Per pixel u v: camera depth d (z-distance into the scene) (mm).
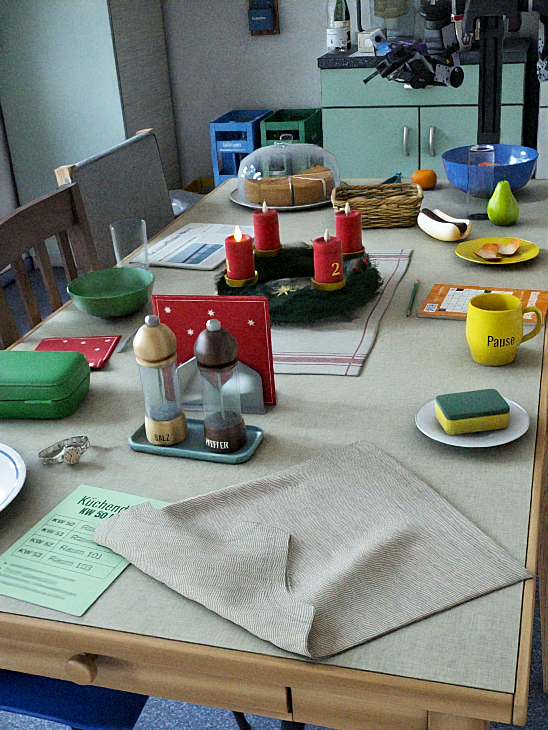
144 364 1176
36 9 3746
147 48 4022
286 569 970
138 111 3978
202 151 4394
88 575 989
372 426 1245
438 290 1666
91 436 1273
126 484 1154
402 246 1928
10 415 1333
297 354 1468
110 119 3863
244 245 1564
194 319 1277
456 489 1093
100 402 1366
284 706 928
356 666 842
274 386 1296
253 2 4001
